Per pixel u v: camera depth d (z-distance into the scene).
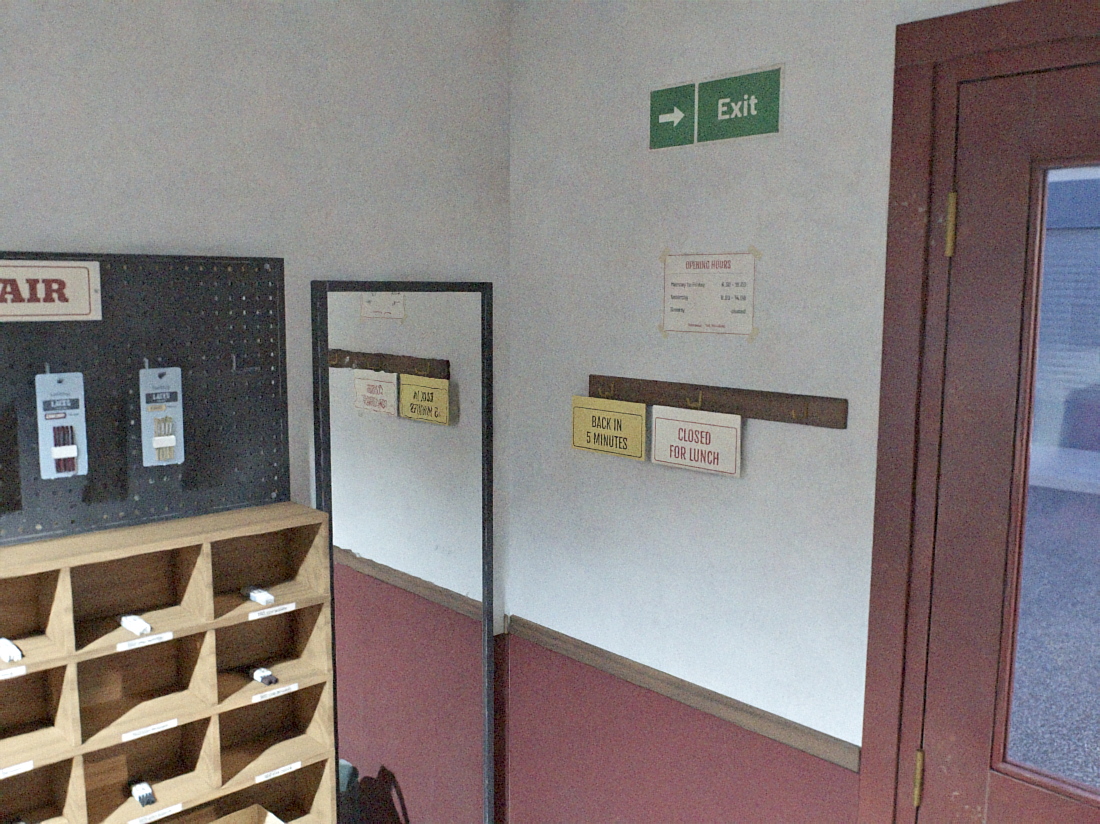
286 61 1.712
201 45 1.605
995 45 1.310
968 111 1.359
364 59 1.819
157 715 1.523
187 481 1.623
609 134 1.866
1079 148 1.256
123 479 1.550
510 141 2.080
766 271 1.629
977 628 1.410
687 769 1.849
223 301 1.637
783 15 1.563
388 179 1.881
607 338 1.915
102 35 1.497
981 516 1.393
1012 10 1.289
